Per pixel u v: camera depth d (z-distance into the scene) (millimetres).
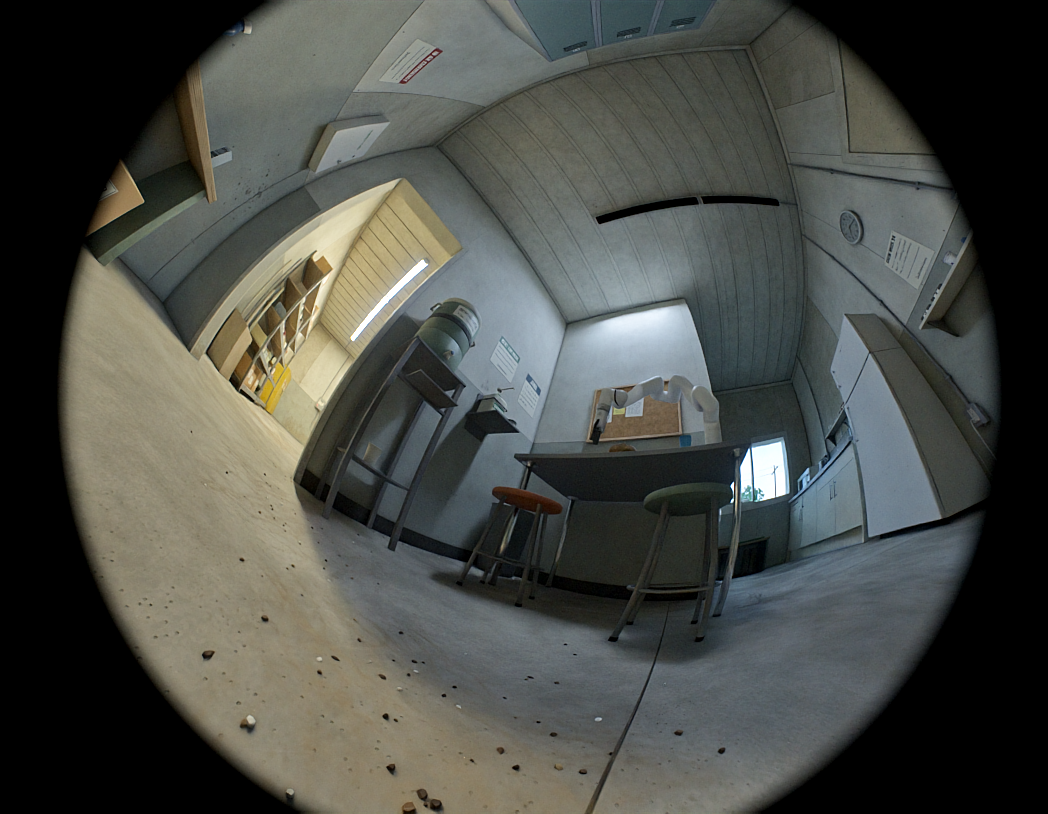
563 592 1210
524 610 624
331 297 4033
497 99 874
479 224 2064
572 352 2917
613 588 1174
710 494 504
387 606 275
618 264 2446
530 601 794
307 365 4619
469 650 230
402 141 962
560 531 1674
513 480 2089
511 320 2334
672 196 1519
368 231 2608
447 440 1600
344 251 2676
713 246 1744
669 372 2005
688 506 611
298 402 4319
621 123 976
